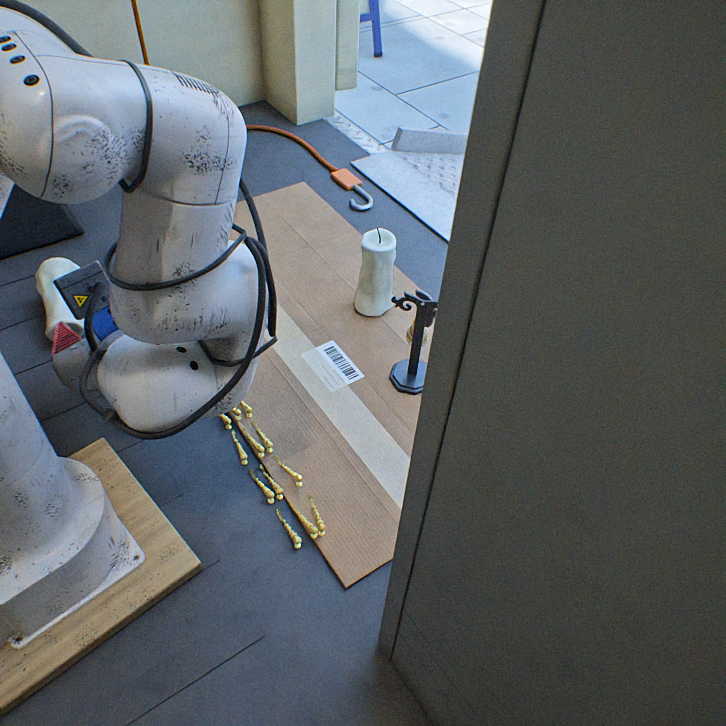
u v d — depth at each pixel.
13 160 0.347
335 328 0.867
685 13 0.147
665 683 0.254
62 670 0.561
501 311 0.246
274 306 0.536
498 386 0.267
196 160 0.410
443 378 0.300
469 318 0.265
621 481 0.228
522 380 0.252
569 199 0.196
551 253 0.212
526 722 0.382
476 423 0.293
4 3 0.419
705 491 0.198
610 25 0.163
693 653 0.233
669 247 0.175
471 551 0.351
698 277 0.171
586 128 0.181
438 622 0.437
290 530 0.661
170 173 0.411
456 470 0.328
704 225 0.164
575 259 0.204
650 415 0.204
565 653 0.310
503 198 0.220
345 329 0.867
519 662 0.357
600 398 0.220
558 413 0.242
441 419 0.317
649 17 0.154
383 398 0.787
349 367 0.820
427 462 0.349
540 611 0.314
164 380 0.524
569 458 0.247
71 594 0.569
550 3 0.175
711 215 0.161
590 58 0.171
